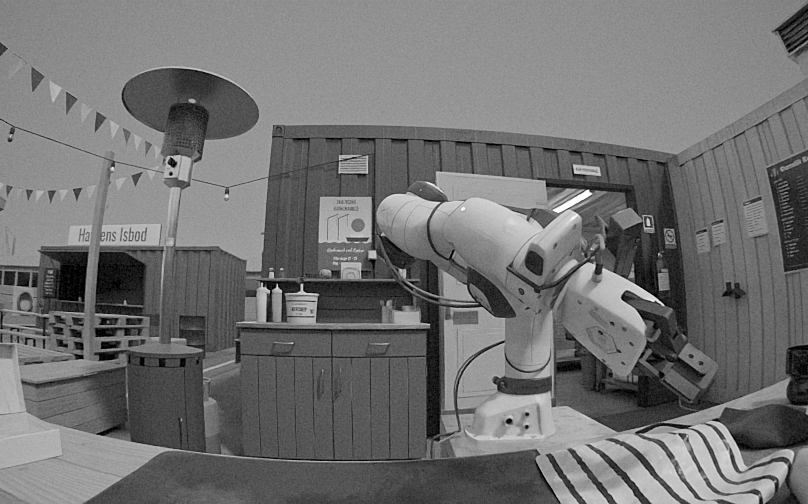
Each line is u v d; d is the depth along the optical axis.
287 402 2.155
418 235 0.668
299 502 0.344
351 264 2.783
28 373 1.605
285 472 0.402
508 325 0.832
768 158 2.077
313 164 3.026
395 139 3.134
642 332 0.291
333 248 2.919
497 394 0.836
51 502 0.227
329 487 0.382
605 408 3.067
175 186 1.742
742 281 2.414
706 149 2.767
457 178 2.962
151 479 0.330
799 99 1.644
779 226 2.004
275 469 0.406
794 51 1.662
